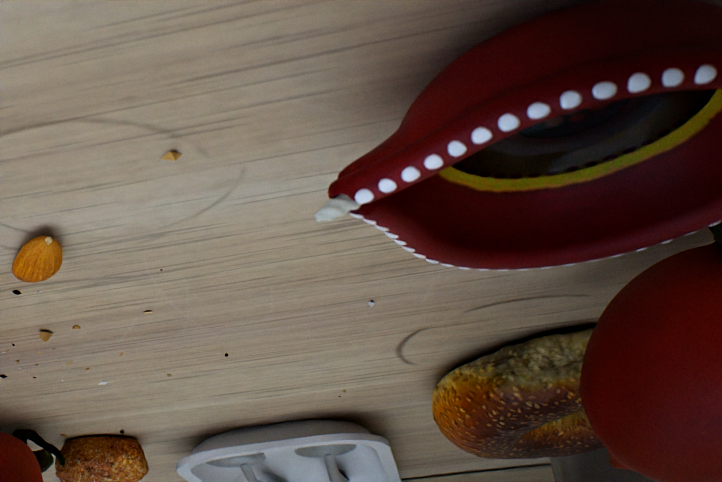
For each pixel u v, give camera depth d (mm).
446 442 502
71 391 382
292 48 187
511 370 345
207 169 228
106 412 413
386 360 370
